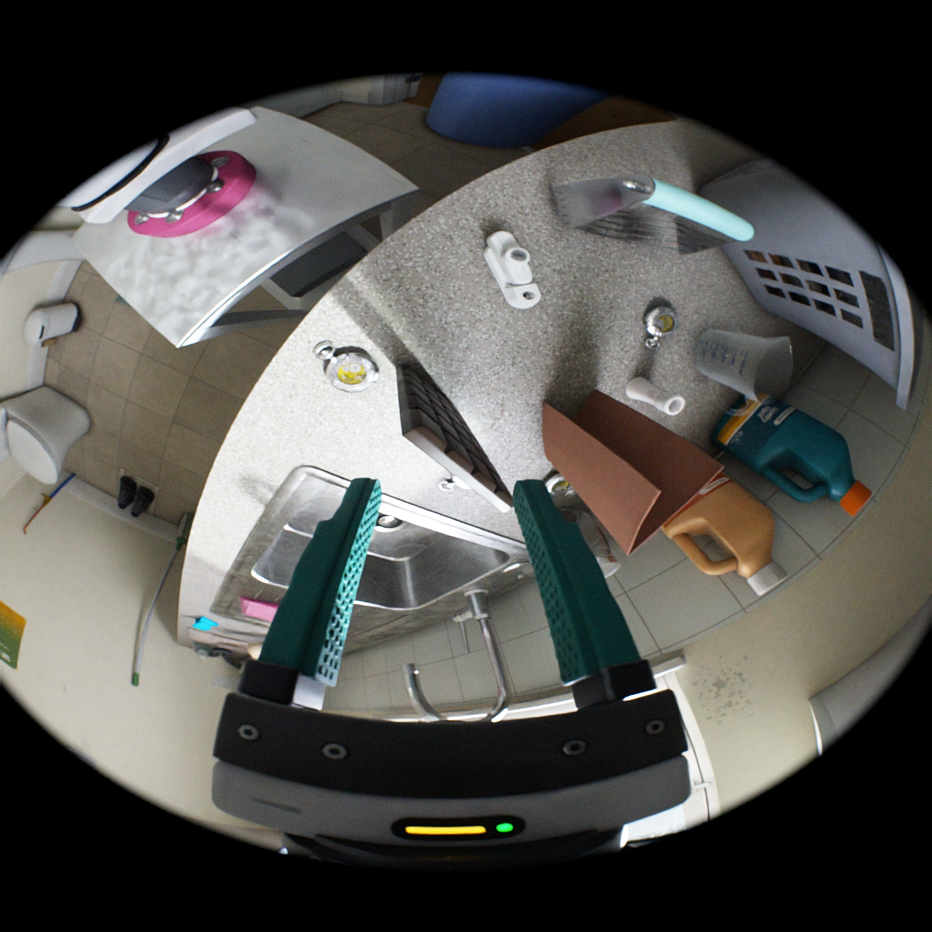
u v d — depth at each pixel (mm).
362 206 204
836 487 189
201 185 87
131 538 1229
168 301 232
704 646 289
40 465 586
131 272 173
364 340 253
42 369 589
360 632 776
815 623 166
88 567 871
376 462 352
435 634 720
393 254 196
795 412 261
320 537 91
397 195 197
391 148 393
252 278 249
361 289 216
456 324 253
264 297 819
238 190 128
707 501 343
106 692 388
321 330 238
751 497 304
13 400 422
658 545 460
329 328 238
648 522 220
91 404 873
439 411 206
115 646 668
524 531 114
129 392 915
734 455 357
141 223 100
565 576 78
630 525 215
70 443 786
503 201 160
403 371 244
